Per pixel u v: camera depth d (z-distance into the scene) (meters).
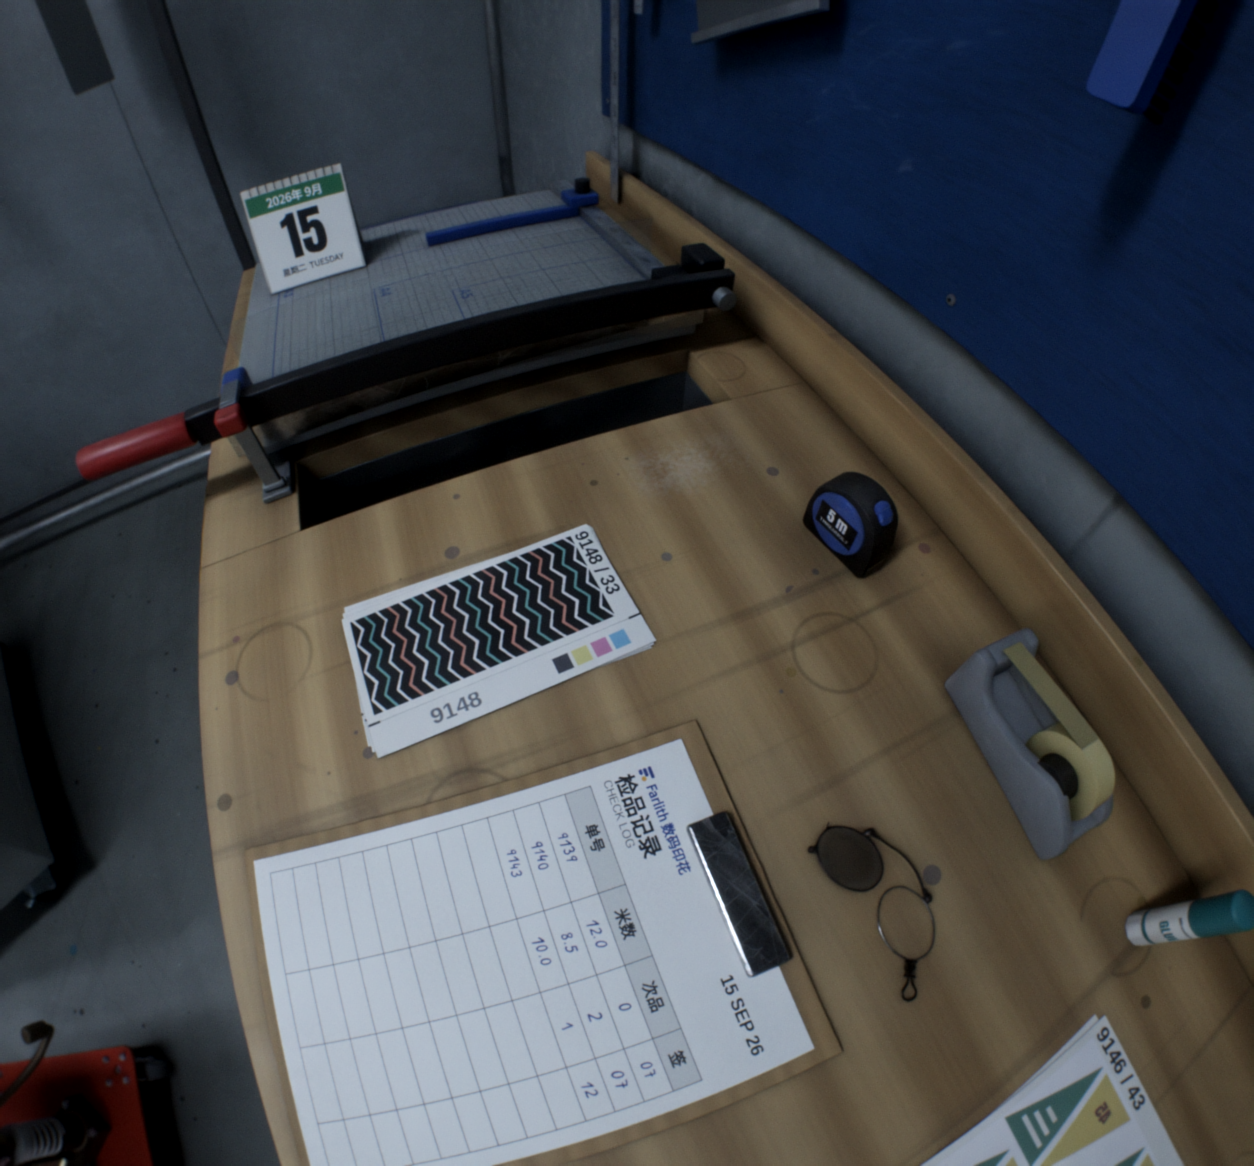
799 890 0.324
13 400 1.234
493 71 1.260
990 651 0.359
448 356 0.496
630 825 0.343
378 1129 0.230
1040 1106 0.234
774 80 0.470
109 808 1.063
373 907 0.304
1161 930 0.262
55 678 1.241
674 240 0.744
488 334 0.496
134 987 0.846
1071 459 0.376
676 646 0.420
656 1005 0.282
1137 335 0.280
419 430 0.567
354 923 0.298
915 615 0.439
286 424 0.486
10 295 1.039
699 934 0.306
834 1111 0.247
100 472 0.394
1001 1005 0.275
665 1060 0.263
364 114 1.215
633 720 0.387
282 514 0.484
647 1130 0.241
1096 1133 0.218
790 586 0.452
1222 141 0.184
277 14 0.920
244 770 0.350
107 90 0.847
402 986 0.279
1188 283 0.237
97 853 0.997
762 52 0.463
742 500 0.502
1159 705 0.318
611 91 0.706
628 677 0.405
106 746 1.150
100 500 1.631
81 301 1.175
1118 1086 0.233
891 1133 0.236
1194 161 0.202
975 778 0.363
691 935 0.305
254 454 0.453
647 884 0.322
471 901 0.312
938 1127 0.236
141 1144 0.606
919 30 0.311
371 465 0.572
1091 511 0.373
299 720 0.375
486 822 0.340
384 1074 0.248
